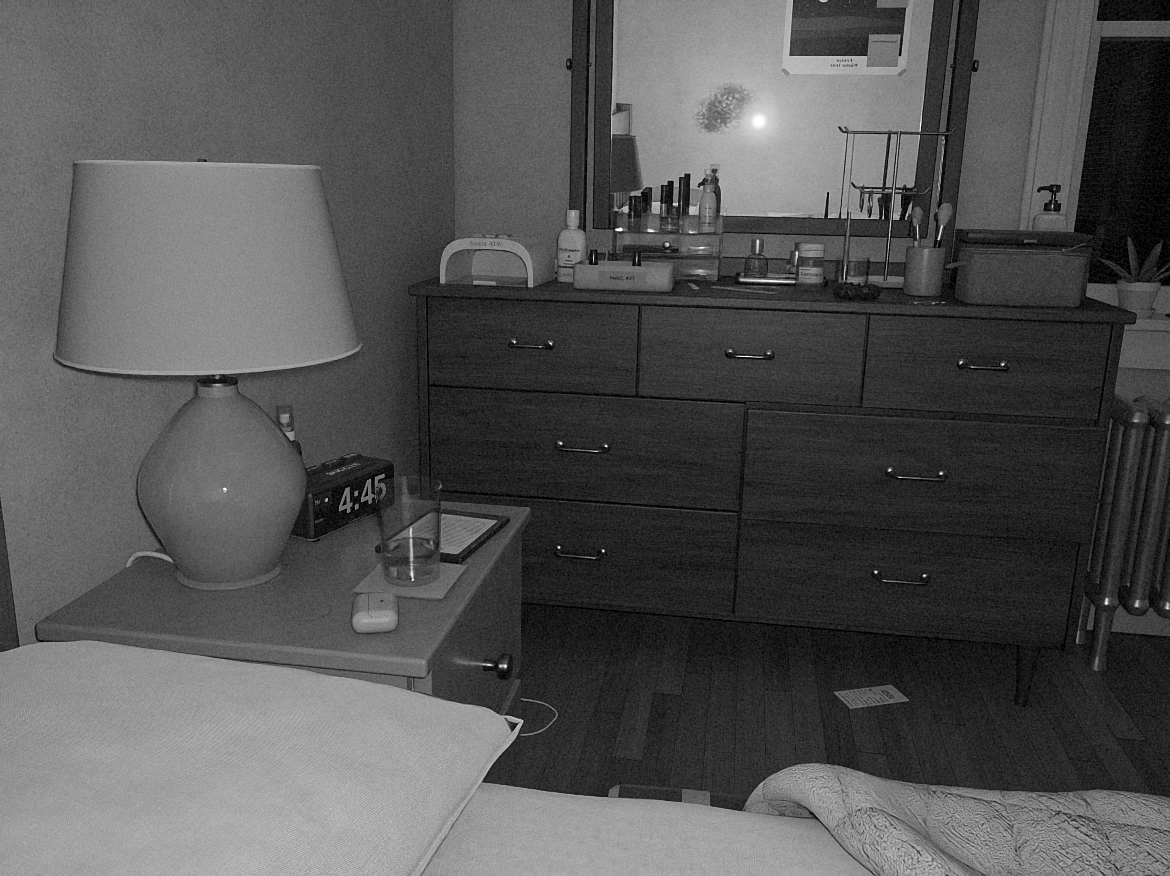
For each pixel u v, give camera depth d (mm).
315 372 1749
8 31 988
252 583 1084
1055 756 1931
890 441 1928
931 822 707
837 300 1925
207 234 918
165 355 917
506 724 746
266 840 529
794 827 750
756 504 2000
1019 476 1905
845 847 696
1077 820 708
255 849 522
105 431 1178
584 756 1898
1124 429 2164
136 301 915
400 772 624
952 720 2054
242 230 931
